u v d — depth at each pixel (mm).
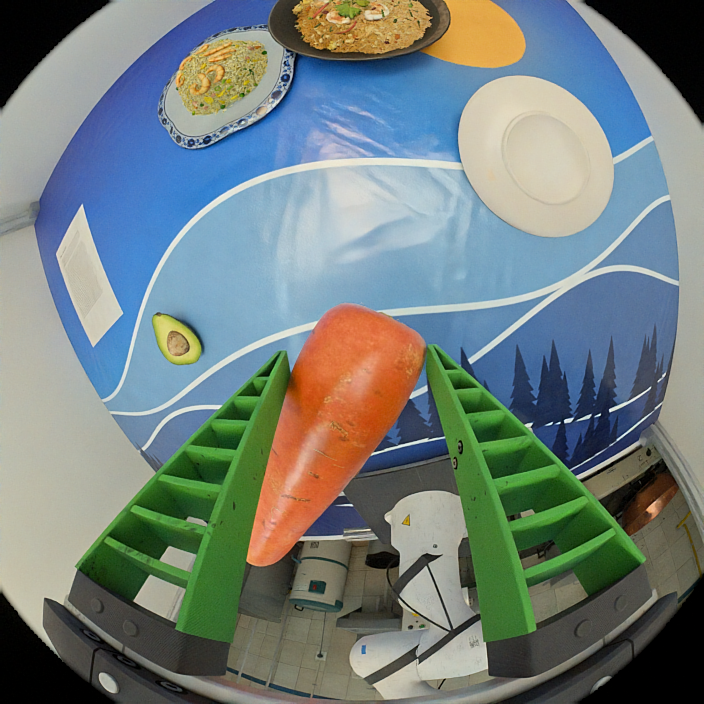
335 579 1558
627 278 298
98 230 385
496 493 56
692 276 203
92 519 425
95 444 542
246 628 1442
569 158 202
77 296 464
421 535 427
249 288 407
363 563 1888
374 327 112
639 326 325
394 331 114
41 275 439
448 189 311
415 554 398
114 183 339
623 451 458
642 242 260
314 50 202
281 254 379
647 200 220
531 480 58
